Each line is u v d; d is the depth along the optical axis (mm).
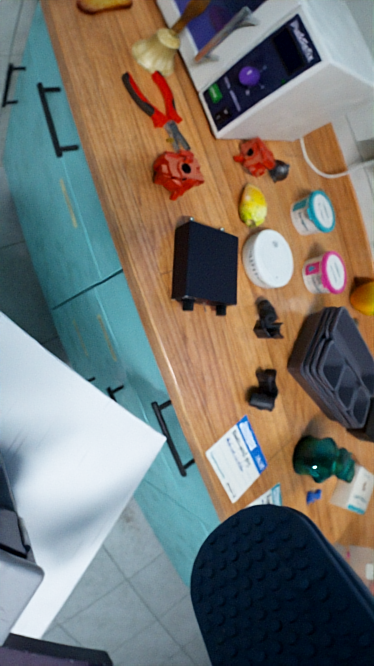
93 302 666
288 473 584
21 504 344
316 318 593
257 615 55
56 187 604
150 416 662
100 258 554
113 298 573
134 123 402
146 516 1222
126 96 393
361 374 689
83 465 397
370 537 867
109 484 418
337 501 669
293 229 609
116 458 426
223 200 498
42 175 650
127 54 392
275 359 561
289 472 586
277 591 57
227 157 508
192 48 413
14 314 1077
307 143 671
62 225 652
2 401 341
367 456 809
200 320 464
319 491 638
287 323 584
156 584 1379
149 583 1356
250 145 500
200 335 463
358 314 769
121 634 1238
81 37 345
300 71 322
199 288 412
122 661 1221
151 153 419
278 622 51
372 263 709
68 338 980
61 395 385
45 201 692
